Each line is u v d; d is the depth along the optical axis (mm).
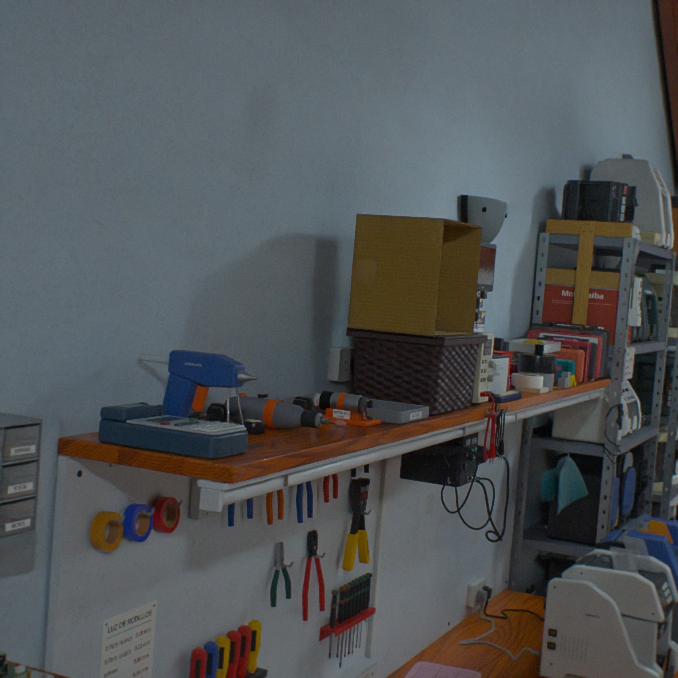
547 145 3916
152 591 1886
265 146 2128
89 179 1664
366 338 2342
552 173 4011
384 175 2653
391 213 2713
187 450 1573
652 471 4623
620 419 3787
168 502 1863
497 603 3707
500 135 3426
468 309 2468
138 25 1735
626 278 3771
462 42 3046
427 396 2294
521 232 3729
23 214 1542
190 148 1898
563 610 2971
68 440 1643
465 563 3451
